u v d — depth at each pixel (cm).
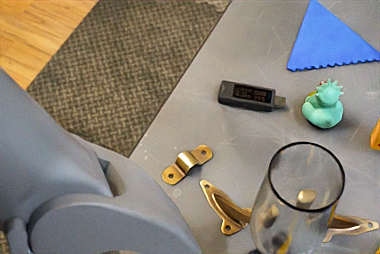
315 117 65.8
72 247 34.6
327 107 65.9
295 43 73.3
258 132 66.9
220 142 66.1
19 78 178.5
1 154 31.5
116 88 176.2
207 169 64.3
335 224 60.1
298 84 70.5
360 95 69.8
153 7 193.2
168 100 68.9
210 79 70.6
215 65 71.7
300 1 77.4
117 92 175.4
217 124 67.3
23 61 181.9
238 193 62.9
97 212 34.1
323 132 67.1
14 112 31.9
